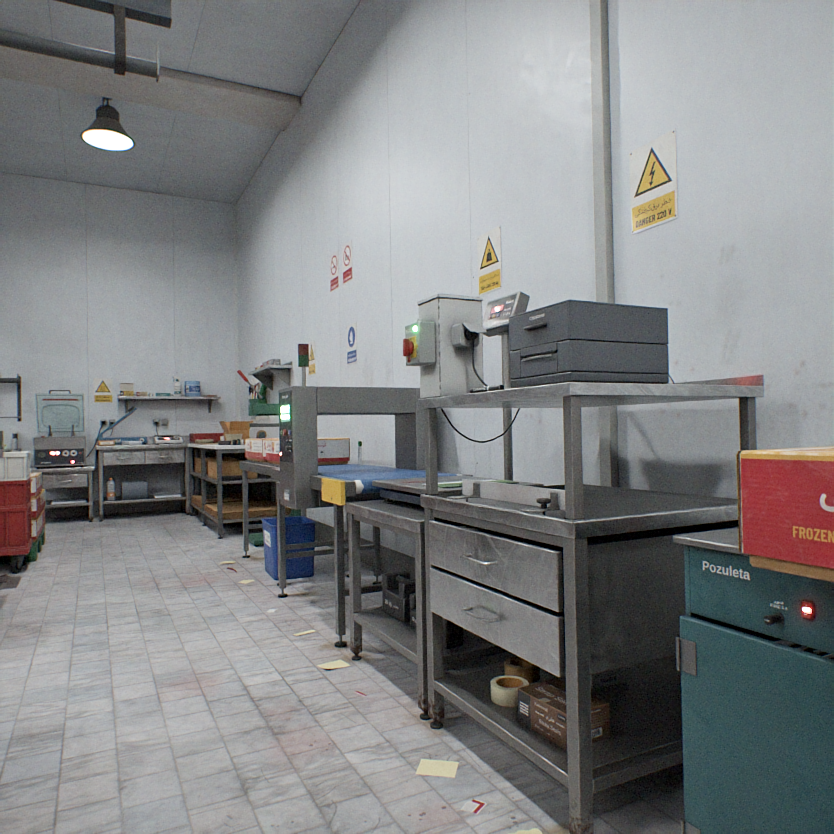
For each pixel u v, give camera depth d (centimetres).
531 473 291.6
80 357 789.7
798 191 180.2
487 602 177.0
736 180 197.4
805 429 179.2
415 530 216.2
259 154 722.7
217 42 514.6
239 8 474.0
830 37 171.9
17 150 701.0
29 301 767.1
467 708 189.6
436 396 203.0
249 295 807.5
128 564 486.2
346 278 499.2
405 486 247.4
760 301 190.8
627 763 154.4
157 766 188.7
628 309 161.0
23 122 639.1
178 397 814.1
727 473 201.4
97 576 446.5
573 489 147.2
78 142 684.8
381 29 434.8
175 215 841.5
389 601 268.5
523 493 179.0
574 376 153.1
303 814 163.6
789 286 182.8
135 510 813.4
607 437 242.5
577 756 146.1
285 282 657.0
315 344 571.3
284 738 204.5
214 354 859.7
